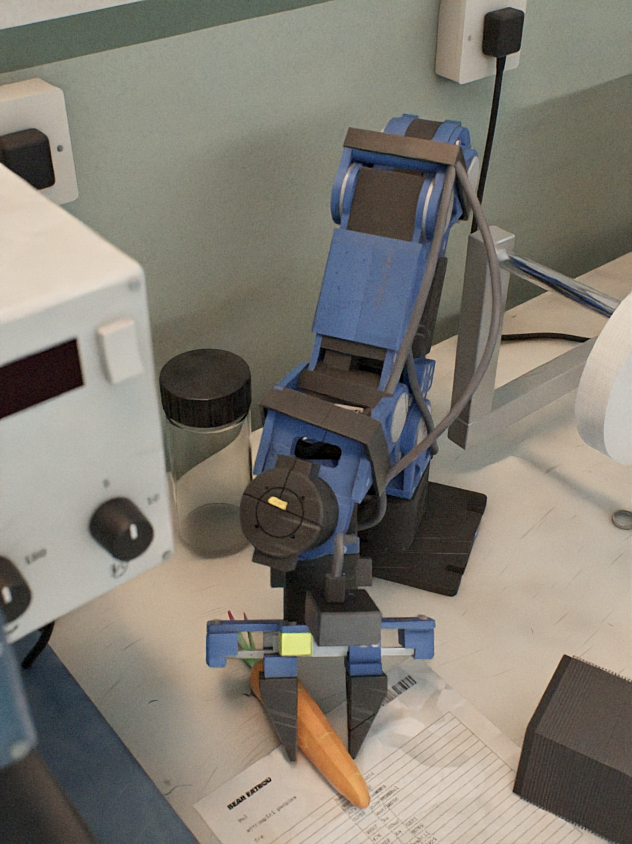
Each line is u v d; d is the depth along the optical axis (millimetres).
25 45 728
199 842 621
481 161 1118
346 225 719
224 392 782
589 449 1005
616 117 1243
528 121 1137
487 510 933
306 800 696
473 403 892
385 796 698
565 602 843
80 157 799
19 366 421
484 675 782
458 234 1154
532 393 950
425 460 864
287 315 1037
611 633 816
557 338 1157
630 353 668
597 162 1263
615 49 1176
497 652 800
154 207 867
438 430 688
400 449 812
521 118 1126
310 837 674
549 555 887
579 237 1319
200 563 877
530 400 954
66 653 798
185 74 824
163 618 827
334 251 718
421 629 726
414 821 684
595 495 950
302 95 912
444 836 675
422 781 708
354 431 668
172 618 827
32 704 699
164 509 521
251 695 766
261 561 651
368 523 743
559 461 990
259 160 916
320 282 1045
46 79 750
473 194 682
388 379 713
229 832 677
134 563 526
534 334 1159
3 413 427
